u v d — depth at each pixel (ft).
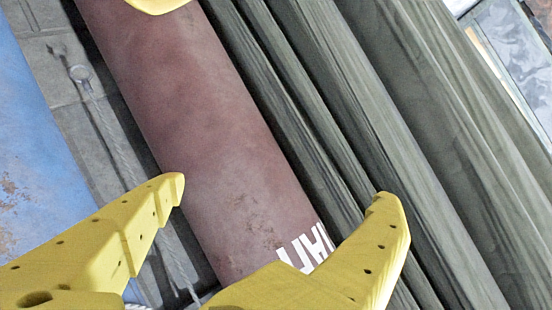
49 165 1.408
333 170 2.113
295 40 2.588
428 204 2.115
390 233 0.272
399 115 2.384
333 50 2.251
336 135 2.157
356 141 2.448
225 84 1.894
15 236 1.204
